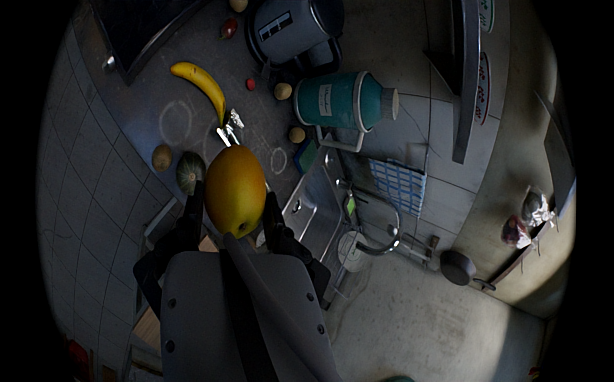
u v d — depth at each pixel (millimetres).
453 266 589
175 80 259
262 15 302
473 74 125
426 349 661
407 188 561
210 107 337
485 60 124
